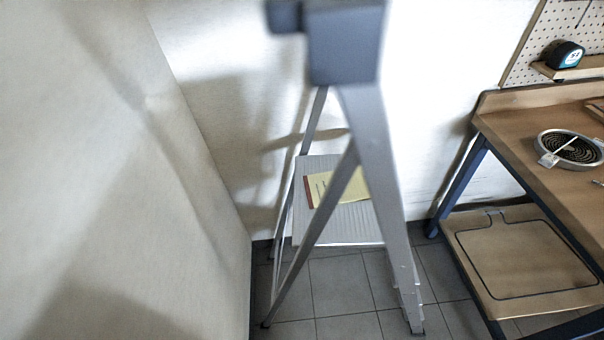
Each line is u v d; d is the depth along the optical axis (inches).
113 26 20.97
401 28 29.23
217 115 35.96
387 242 20.96
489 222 53.87
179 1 25.65
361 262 60.27
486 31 30.14
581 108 36.43
